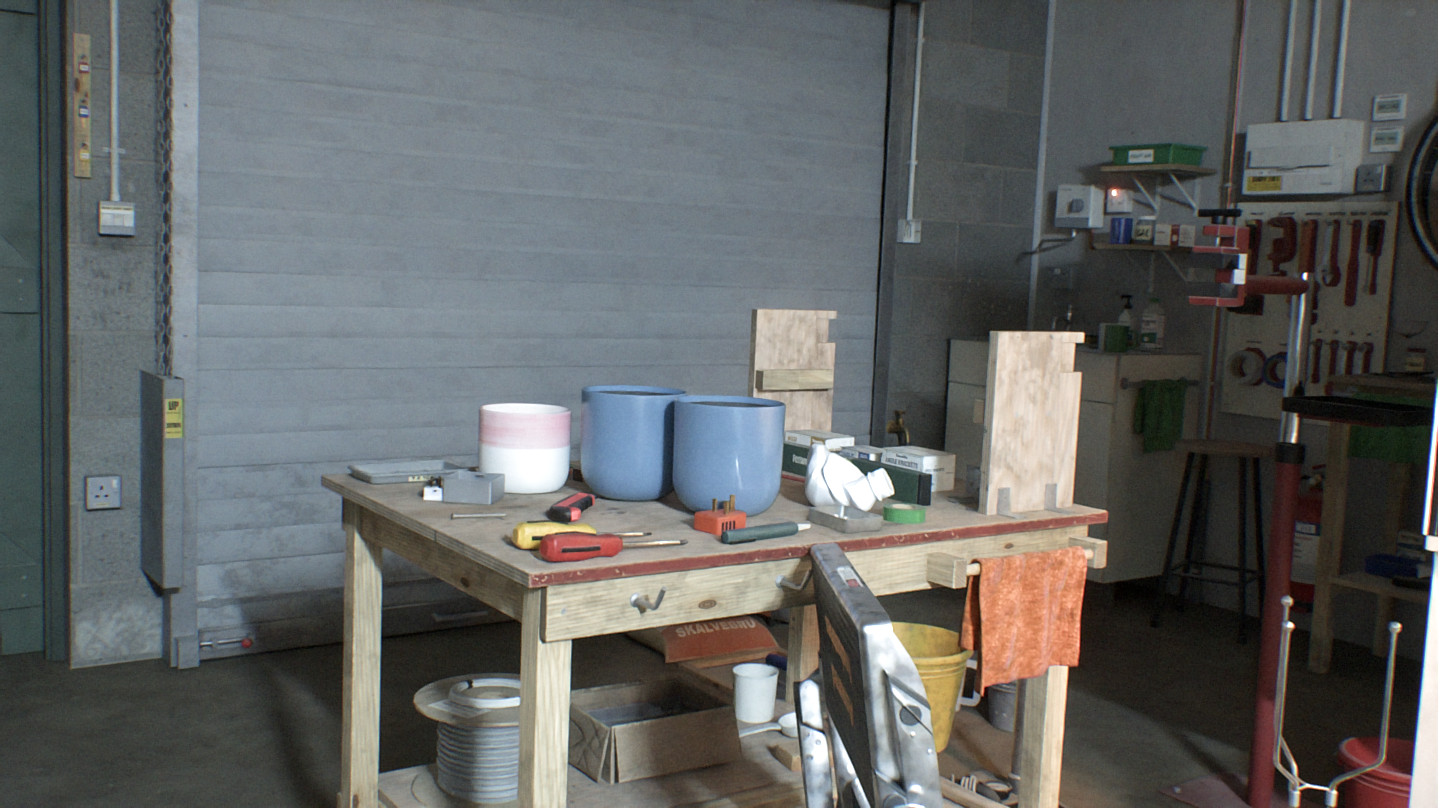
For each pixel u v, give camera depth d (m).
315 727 3.260
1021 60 5.391
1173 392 4.723
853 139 4.907
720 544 1.737
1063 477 2.118
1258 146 4.583
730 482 1.870
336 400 3.882
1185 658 4.185
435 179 4.005
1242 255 2.727
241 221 3.691
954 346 5.249
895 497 2.120
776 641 4.172
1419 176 4.112
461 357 4.096
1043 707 2.130
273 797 2.840
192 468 3.640
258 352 3.747
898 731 1.366
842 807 1.811
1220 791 3.092
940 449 5.376
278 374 3.777
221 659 3.745
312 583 3.883
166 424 3.432
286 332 3.786
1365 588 3.964
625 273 4.401
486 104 4.072
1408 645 4.301
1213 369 4.816
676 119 4.469
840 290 4.919
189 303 3.588
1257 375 4.649
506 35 4.092
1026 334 2.034
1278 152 4.497
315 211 3.806
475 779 2.107
